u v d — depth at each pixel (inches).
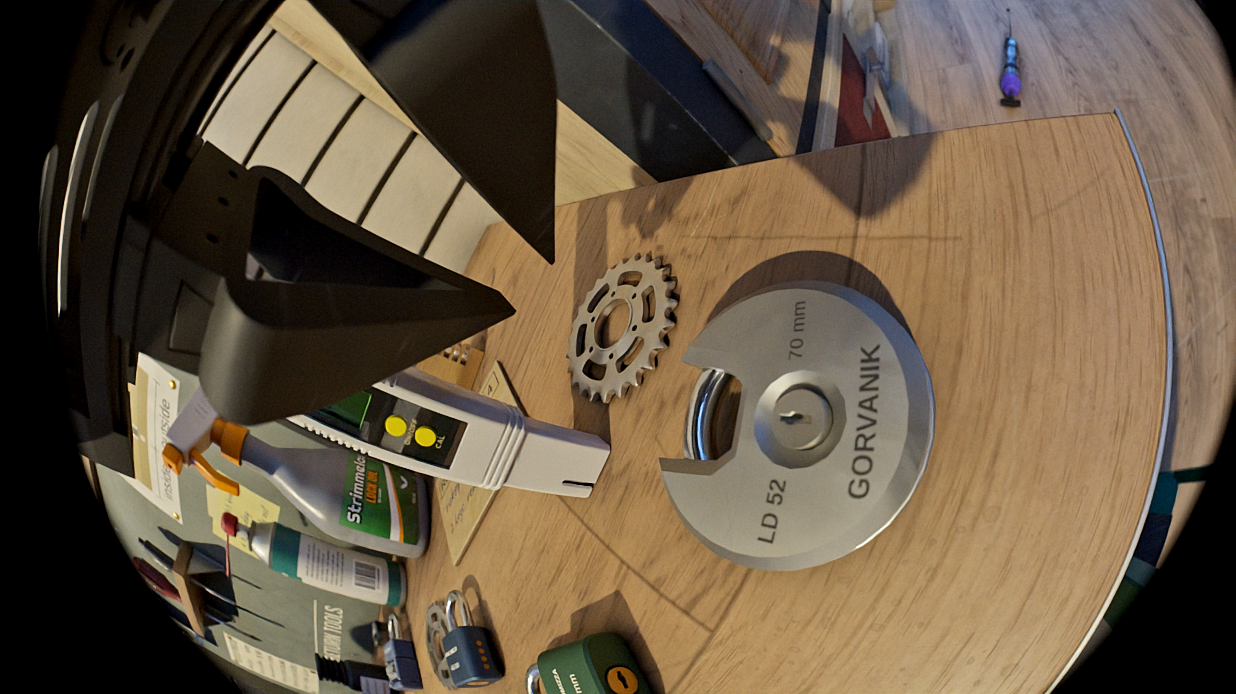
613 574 3.59
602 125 10.76
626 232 7.94
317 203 2.28
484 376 9.67
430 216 17.79
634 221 7.94
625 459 4.68
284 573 3.84
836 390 2.49
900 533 1.98
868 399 2.23
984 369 2.23
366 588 5.67
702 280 5.55
